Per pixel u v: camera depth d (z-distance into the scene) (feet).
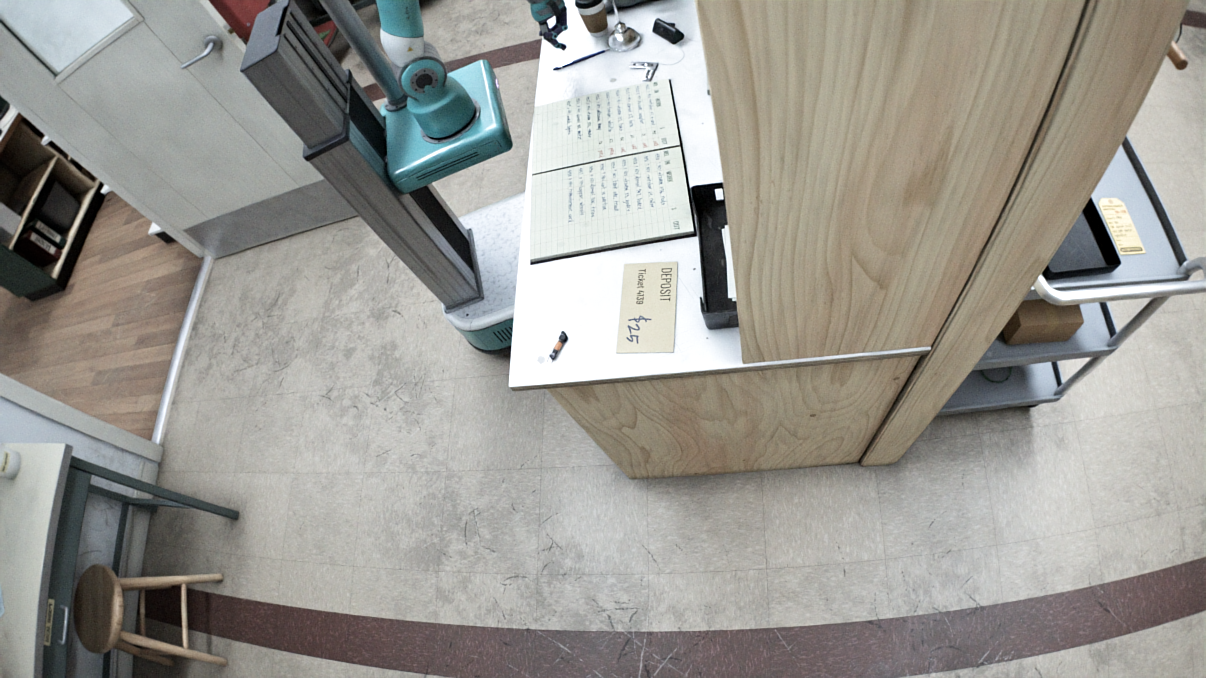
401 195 4.357
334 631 5.433
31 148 8.886
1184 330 4.431
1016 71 1.215
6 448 4.111
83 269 9.725
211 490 6.532
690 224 3.288
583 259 3.413
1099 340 3.377
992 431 4.700
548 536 5.347
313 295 7.343
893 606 4.371
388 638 5.283
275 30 3.082
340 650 5.335
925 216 1.801
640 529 5.175
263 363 7.110
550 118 3.920
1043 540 4.206
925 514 4.597
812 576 4.649
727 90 1.388
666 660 4.658
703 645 4.639
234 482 6.485
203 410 7.093
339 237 7.657
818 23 1.182
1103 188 2.801
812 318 2.477
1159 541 3.831
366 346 6.761
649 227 3.346
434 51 3.693
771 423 3.876
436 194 5.271
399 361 6.550
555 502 5.464
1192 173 4.983
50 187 9.669
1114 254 2.570
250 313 7.558
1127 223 2.674
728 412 3.670
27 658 3.311
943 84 1.297
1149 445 4.180
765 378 3.162
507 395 6.038
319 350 6.933
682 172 3.452
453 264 5.109
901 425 3.827
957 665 4.023
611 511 5.305
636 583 4.989
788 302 2.357
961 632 4.123
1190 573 3.603
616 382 3.122
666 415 3.725
